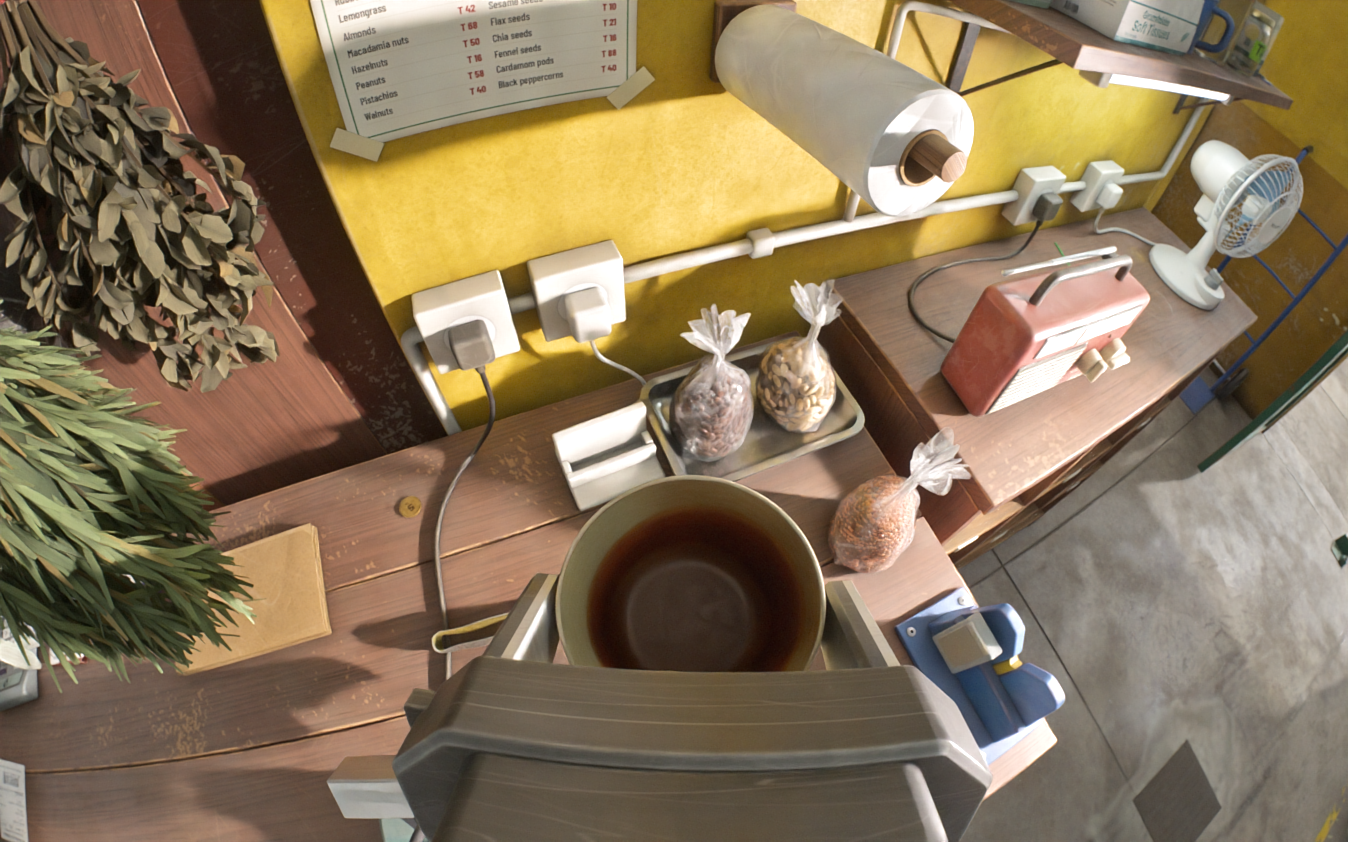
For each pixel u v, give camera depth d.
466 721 0.084
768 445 0.609
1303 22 1.043
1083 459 0.880
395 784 0.197
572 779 0.077
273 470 0.612
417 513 0.540
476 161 0.396
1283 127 1.324
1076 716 1.162
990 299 0.493
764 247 0.577
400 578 0.496
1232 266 1.770
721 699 0.094
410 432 0.676
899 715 0.087
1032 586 1.408
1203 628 1.277
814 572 0.160
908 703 0.090
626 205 0.491
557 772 0.078
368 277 0.430
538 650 0.139
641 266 0.541
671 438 0.606
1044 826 0.986
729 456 0.598
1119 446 1.147
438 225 0.424
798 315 0.737
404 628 0.466
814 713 0.090
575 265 0.488
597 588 0.211
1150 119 0.698
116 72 0.232
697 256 0.556
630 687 0.097
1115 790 1.015
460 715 0.085
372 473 0.565
